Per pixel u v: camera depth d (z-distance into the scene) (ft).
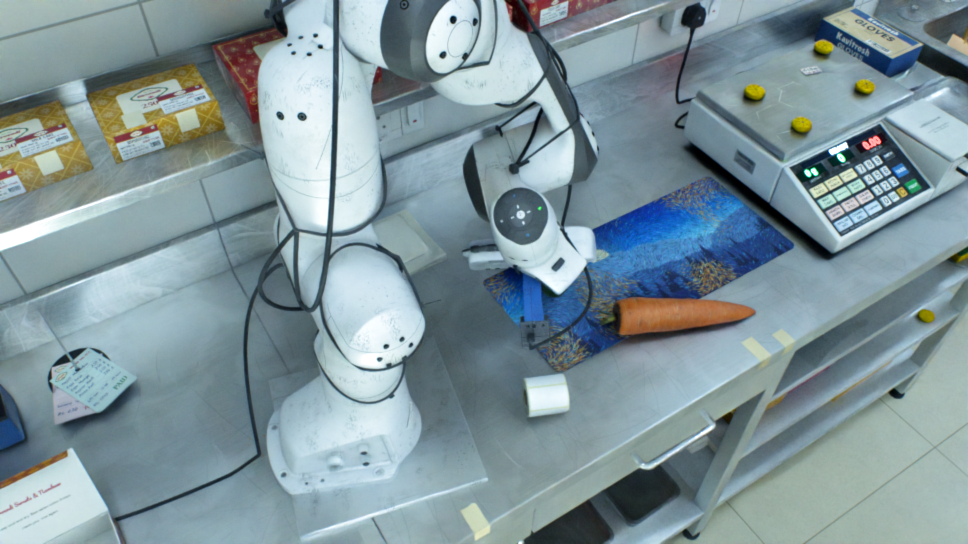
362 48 2.246
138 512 3.512
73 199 3.034
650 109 5.578
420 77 2.228
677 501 6.111
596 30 3.913
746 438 5.267
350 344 2.688
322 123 2.260
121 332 4.213
